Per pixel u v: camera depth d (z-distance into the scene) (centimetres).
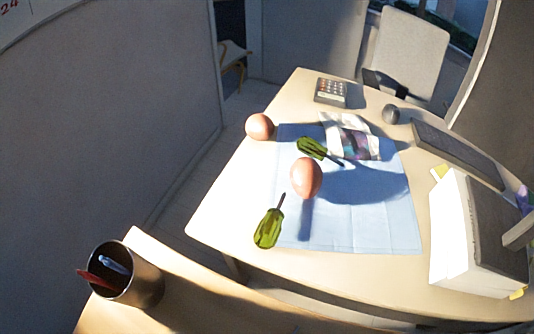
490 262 16.5
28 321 35.6
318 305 88.8
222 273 100.0
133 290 20.6
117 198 84.8
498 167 42.9
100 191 74.0
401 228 33.4
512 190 36.2
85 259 70.8
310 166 34.7
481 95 12.7
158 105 91.5
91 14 38.9
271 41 170.0
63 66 40.1
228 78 218.0
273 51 177.7
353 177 40.6
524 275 12.2
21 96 29.7
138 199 99.3
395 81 96.0
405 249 30.9
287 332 25.0
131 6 51.2
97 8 39.5
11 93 25.8
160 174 111.0
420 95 93.8
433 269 26.8
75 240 64.5
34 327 38.0
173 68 90.1
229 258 55.0
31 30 22.0
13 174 33.8
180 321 25.8
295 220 35.6
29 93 32.2
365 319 81.7
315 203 37.4
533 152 9.6
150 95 84.1
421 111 58.2
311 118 52.2
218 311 27.0
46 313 46.5
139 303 23.0
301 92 60.2
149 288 23.9
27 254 40.9
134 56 66.1
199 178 135.5
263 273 59.6
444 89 131.7
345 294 28.0
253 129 42.7
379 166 42.4
